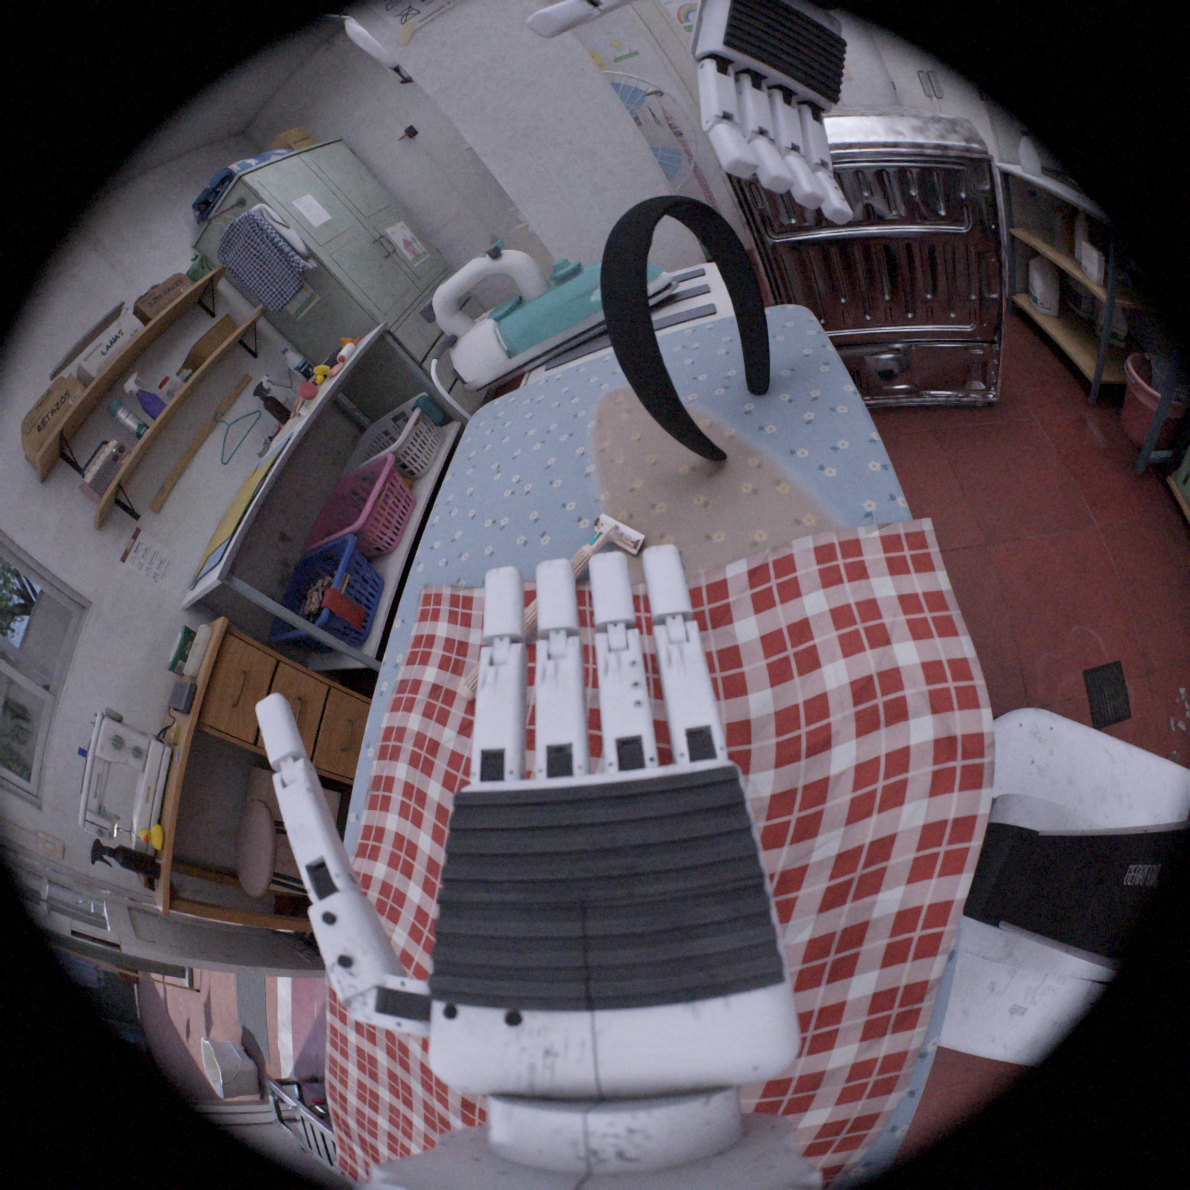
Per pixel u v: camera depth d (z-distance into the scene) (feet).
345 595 4.809
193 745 3.927
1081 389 2.583
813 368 0.904
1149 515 1.771
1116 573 1.955
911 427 3.705
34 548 2.098
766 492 0.810
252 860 3.066
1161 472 1.689
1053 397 2.814
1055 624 2.243
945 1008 0.275
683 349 1.170
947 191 1.613
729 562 0.780
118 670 3.146
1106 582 2.009
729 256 0.707
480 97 0.974
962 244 1.965
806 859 0.495
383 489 5.442
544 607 0.528
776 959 0.210
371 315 5.355
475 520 1.209
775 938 0.222
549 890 0.283
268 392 5.007
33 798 1.636
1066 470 2.539
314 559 5.477
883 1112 0.205
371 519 5.272
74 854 1.888
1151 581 1.654
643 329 0.586
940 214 1.841
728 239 0.657
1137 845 0.335
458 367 1.620
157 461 3.744
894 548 0.630
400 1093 0.476
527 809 0.343
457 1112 0.427
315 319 5.282
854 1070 0.279
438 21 0.552
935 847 0.408
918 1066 0.234
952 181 1.502
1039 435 2.824
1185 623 1.266
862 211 2.188
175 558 4.042
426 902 0.715
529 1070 0.173
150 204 2.323
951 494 3.206
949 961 0.313
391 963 0.264
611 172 1.334
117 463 2.936
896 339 3.193
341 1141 0.387
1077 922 0.409
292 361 5.392
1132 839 0.365
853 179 1.957
